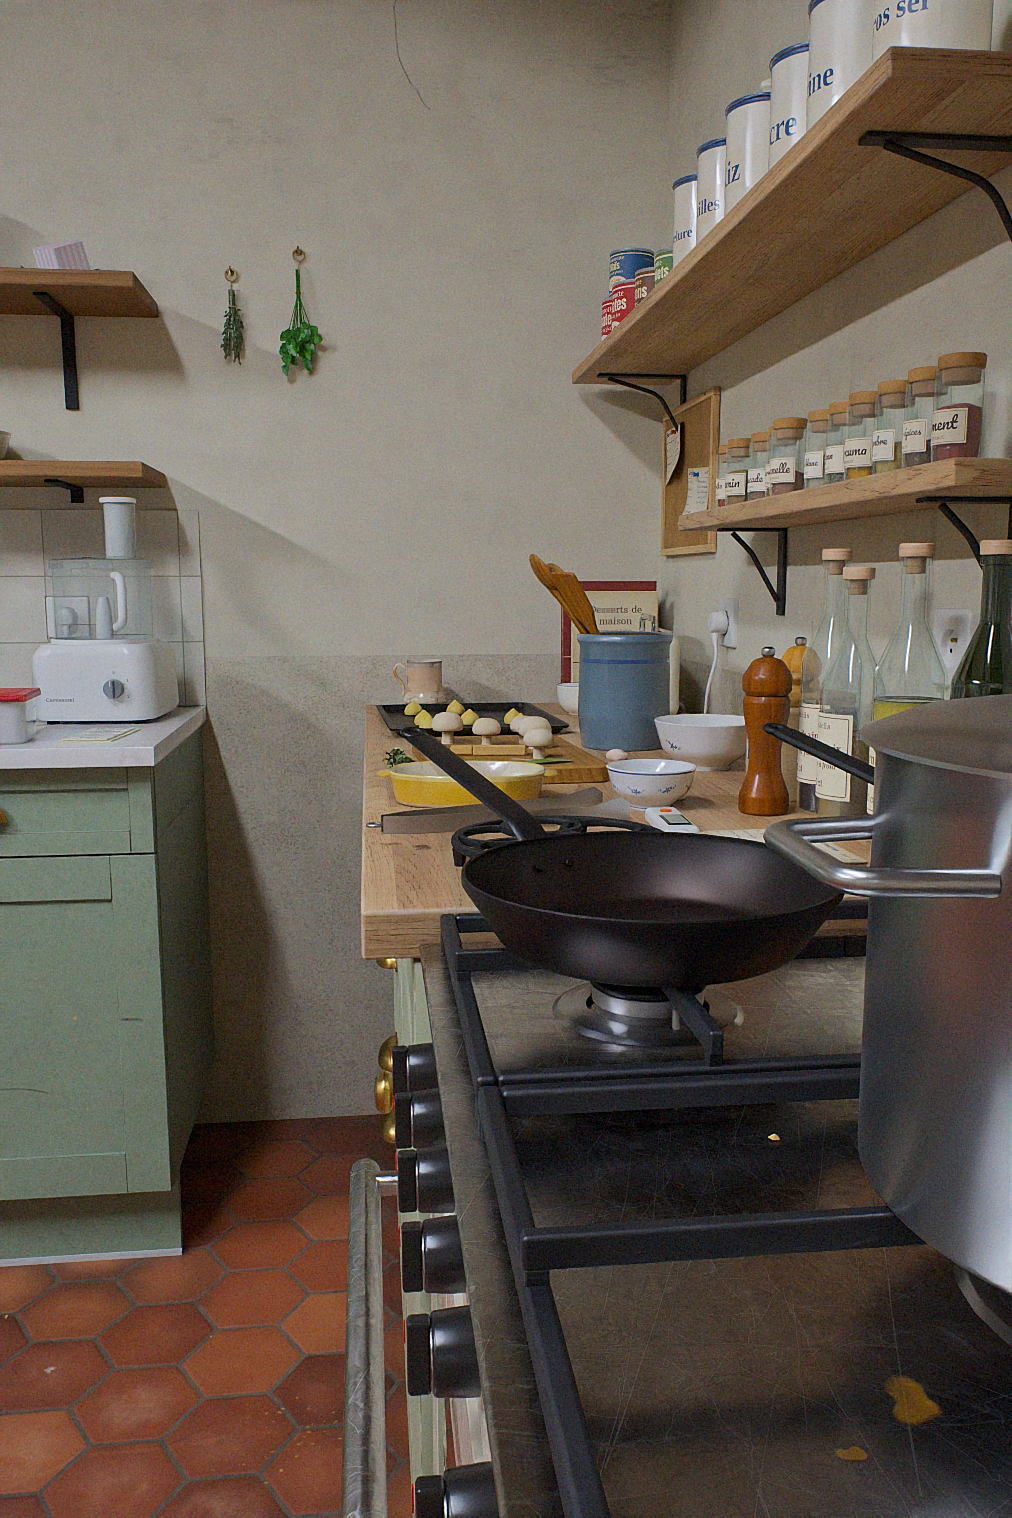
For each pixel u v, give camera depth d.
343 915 2.550
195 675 2.432
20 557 2.358
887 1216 0.442
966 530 1.118
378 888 0.990
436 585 2.466
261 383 2.366
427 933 0.930
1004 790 0.373
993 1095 0.386
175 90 2.267
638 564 2.508
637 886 0.867
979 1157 0.393
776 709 1.273
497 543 2.467
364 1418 0.614
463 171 2.349
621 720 1.770
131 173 2.280
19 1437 1.637
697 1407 0.405
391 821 1.201
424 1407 0.995
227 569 2.413
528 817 0.889
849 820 0.463
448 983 0.832
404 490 2.429
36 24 2.222
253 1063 2.577
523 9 2.316
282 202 2.319
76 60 2.239
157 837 1.922
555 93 2.346
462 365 2.405
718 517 1.649
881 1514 0.358
